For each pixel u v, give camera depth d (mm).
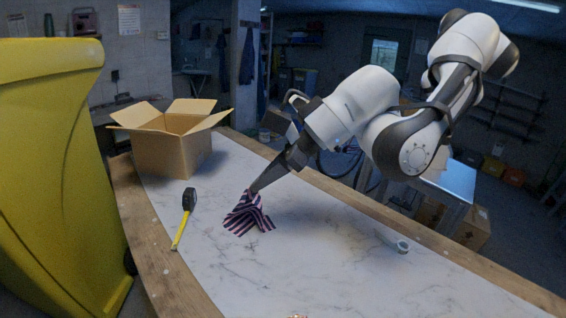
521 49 1788
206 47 3430
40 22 921
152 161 593
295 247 424
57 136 516
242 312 289
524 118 2042
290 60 5278
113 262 829
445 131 258
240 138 938
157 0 1569
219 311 287
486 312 242
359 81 318
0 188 300
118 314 765
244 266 373
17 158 362
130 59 1657
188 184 596
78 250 610
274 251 412
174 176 608
